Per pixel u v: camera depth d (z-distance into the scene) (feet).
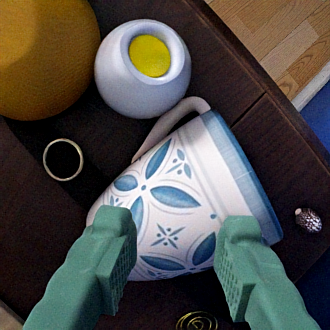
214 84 0.709
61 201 0.642
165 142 0.522
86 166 0.642
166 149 0.501
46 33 0.405
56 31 0.418
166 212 0.451
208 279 0.754
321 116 2.015
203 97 0.706
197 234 0.449
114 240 0.357
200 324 0.775
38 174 0.621
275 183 0.781
